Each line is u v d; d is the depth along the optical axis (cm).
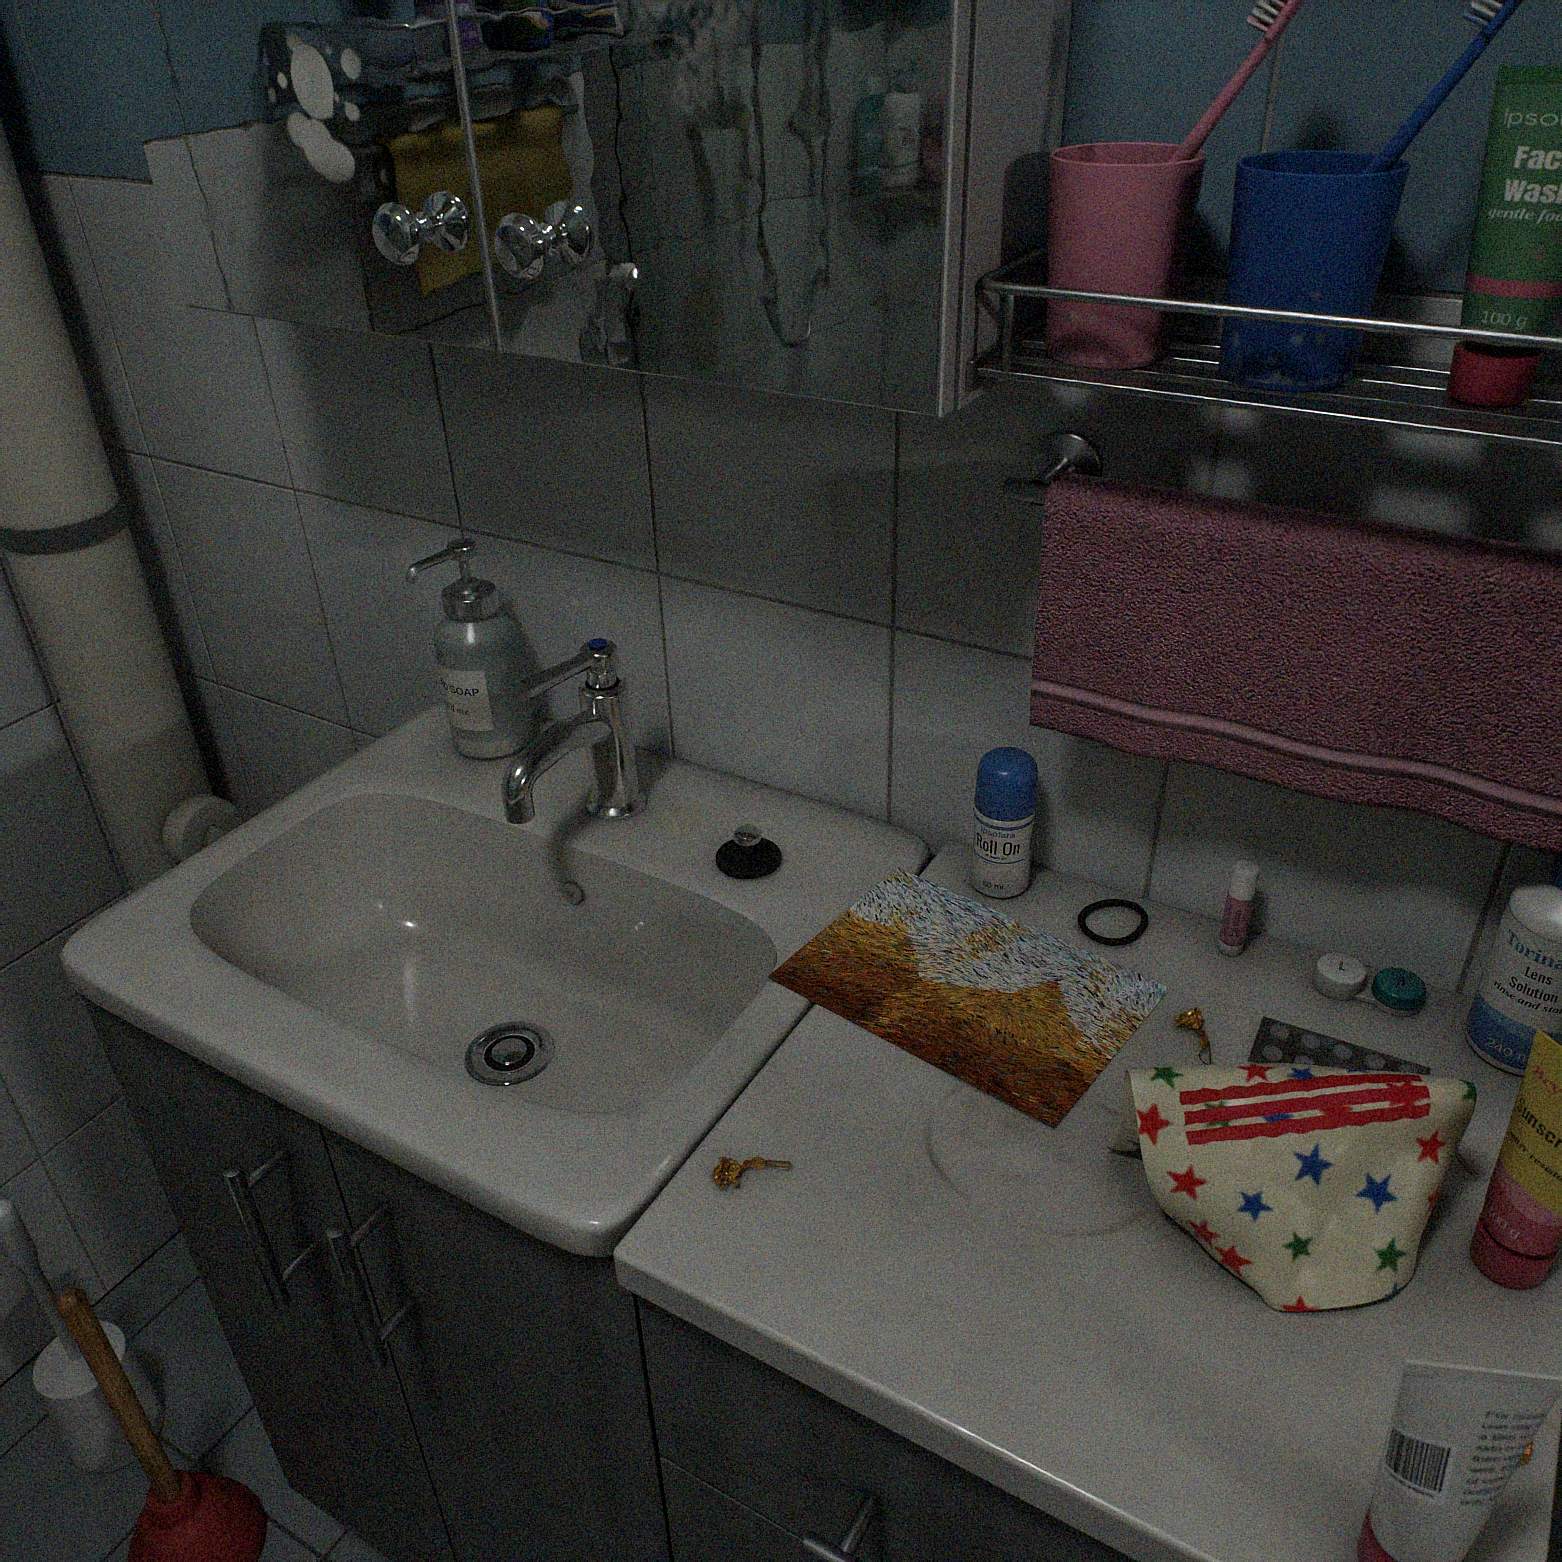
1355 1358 61.9
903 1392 61.2
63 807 142.4
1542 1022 73.7
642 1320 73.1
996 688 89.6
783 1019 82.2
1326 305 59.7
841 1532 73.1
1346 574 67.3
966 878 93.7
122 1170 162.1
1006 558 84.4
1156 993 83.1
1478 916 79.6
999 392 79.2
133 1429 124.6
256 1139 89.5
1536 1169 61.4
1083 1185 70.8
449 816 105.0
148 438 125.9
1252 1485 57.1
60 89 108.8
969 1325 64.0
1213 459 74.7
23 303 111.4
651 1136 74.6
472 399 101.7
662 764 107.8
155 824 137.9
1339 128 63.7
